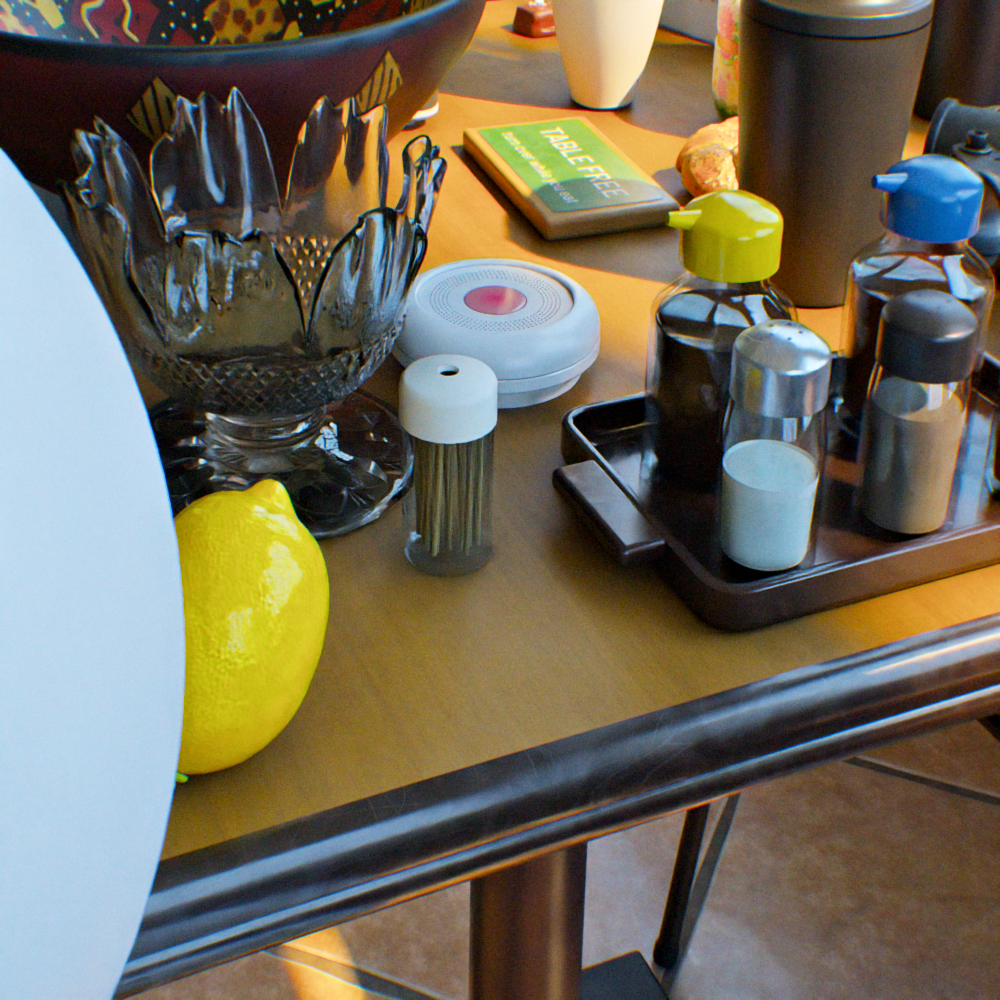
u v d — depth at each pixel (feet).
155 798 0.481
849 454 2.211
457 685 1.807
